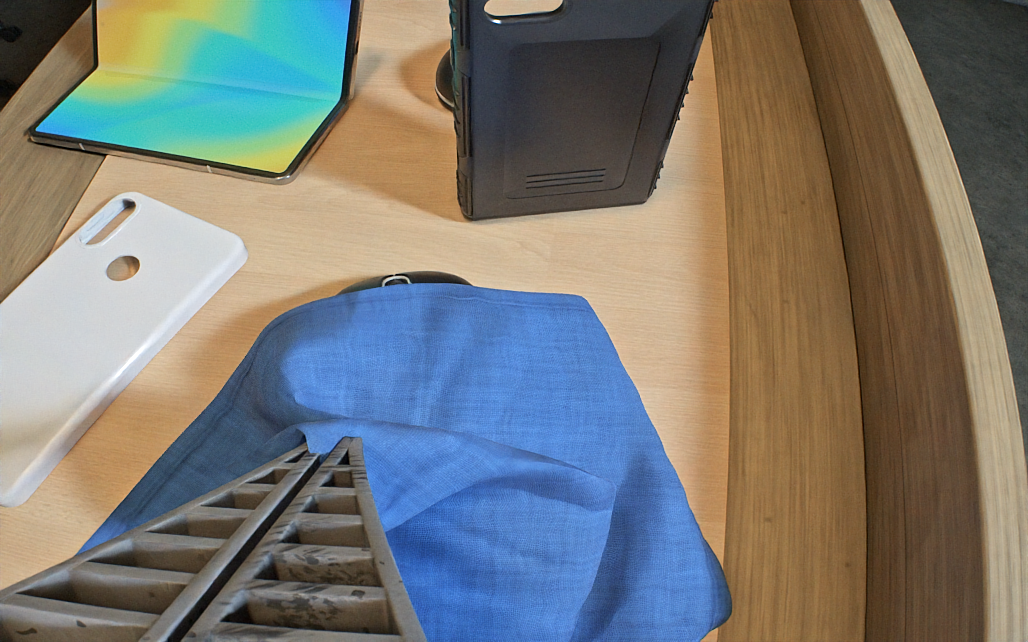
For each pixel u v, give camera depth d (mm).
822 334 296
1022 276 1461
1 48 1843
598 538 227
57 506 246
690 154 344
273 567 109
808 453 268
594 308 297
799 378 285
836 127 339
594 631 225
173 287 286
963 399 204
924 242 243
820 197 336
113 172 333
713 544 246
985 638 163
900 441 240
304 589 97
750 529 252
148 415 268
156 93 356
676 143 348
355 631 97
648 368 283
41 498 247
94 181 330
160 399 271
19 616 86
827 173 345
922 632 194
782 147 353
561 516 223
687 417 272
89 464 256
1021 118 1755
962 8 2046
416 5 406
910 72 282
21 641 87
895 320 259
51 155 345
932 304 233
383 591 98
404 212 321
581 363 263
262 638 84
